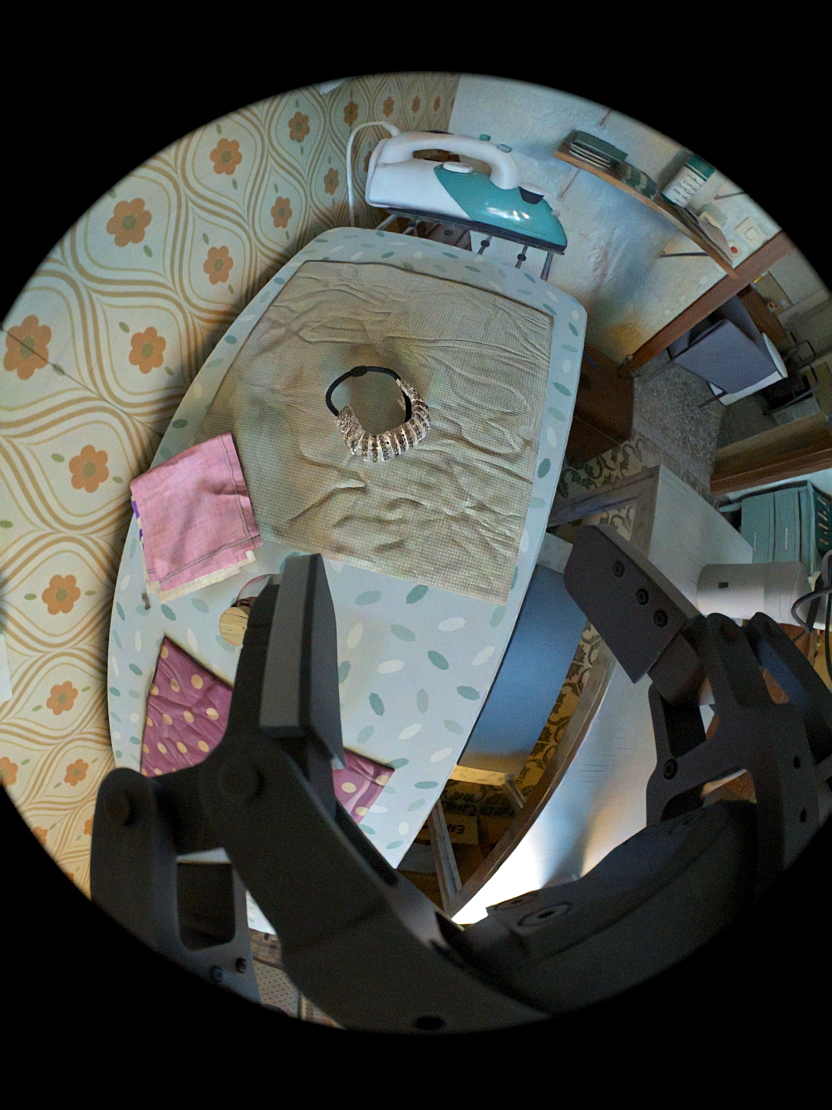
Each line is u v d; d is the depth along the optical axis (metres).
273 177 0.130
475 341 0.223
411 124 0.159
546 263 0.254
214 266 0.179
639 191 0.175
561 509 0.736
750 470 1.005
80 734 0.161
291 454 0.201
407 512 0.209
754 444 1.016
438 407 0.216
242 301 0.260
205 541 0.181
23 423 0.066
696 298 0.462
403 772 0.200
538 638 0.897
